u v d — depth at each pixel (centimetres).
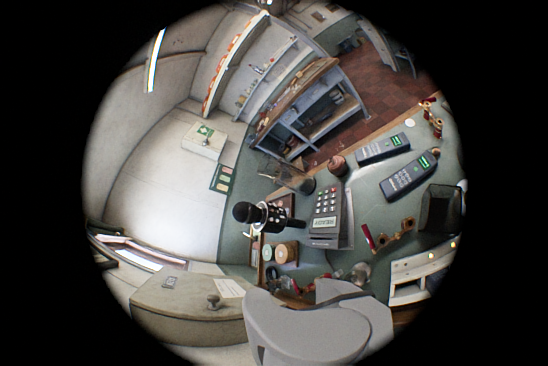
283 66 96.3
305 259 31.6
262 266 47.4
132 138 47.6
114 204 32.5
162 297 7.2
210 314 9.0
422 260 6.0
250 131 177.2
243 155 147.7
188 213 82.0
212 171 111.8
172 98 81.6
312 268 28.2
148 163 66.7
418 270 5.3
